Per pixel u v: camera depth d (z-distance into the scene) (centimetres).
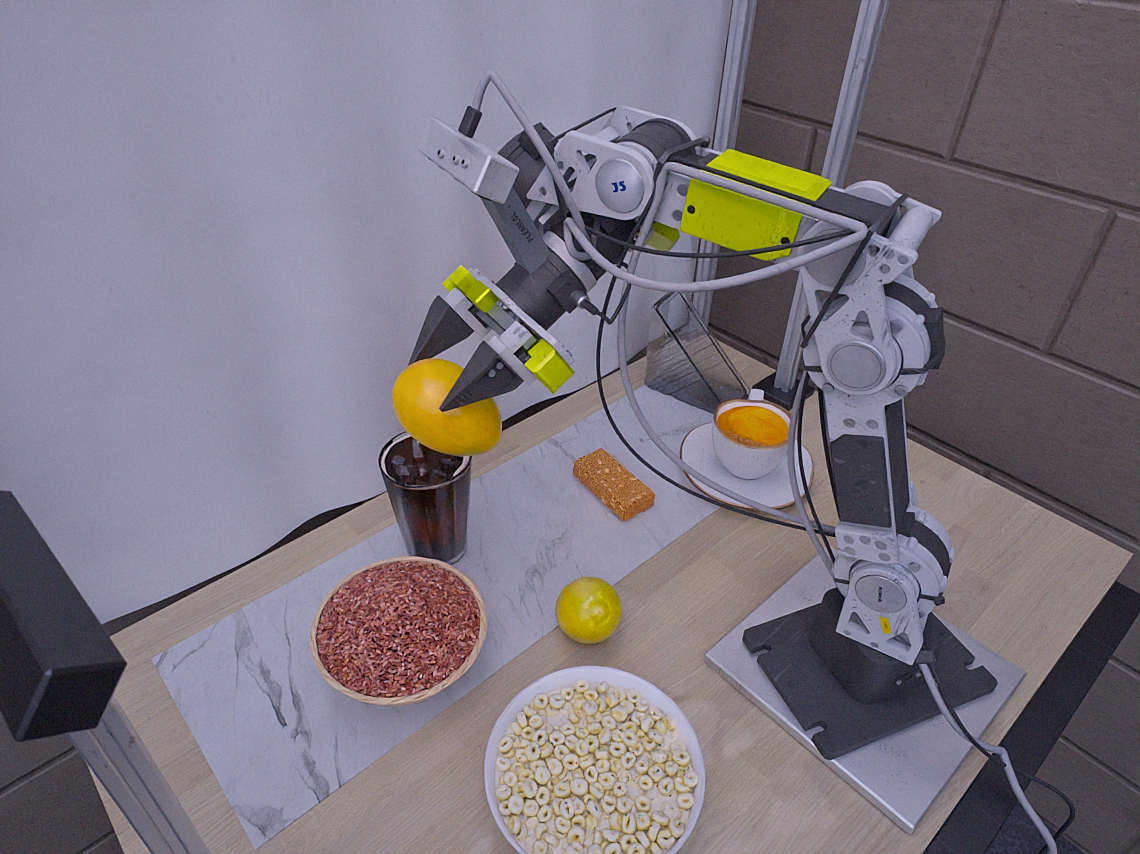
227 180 60.8
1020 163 95.4
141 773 36.6
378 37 63.5
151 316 60.9
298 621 72.8
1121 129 86.6
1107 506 104.4
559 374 54.8
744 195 48.4
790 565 79.5
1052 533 83.9
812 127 114.0
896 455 55.8
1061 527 84.6
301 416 76.3
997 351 106.9
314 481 81.5
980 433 113.7
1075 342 99.0
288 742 63.4
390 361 79.6
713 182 47.8
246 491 74.9
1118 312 94.0
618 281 98.8
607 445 94.0
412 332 80.7
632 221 58.1
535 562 79.0
